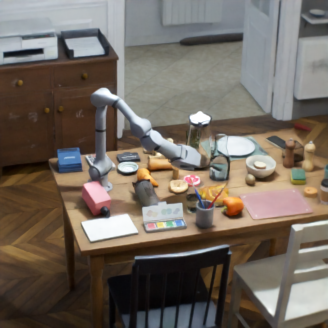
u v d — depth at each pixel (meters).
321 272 3.367
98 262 3.462
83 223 3.523
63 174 3.908
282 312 3.421
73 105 5.163
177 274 3.731
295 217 3.617
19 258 4.581
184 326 3.414
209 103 6.415
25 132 5.155
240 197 3.747
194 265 3.171
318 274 3.367
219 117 6.202
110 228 3.494
